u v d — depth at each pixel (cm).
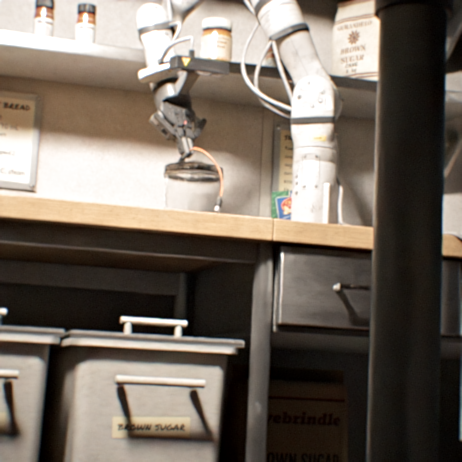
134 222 227.1
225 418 306.7
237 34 321.7
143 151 309.5
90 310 299.9
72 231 226.8
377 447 68.3
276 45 263.5
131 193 307.1
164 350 230.7
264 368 234.3
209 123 315.9
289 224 236.4
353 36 314.2
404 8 71.6
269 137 320.2
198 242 234.0
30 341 221.9
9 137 298.7
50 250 265.3
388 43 71.9
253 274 252.4
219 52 296.3
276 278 238.4
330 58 329.0
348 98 308.3
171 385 224.6
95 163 305.3
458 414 326.4
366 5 317.6
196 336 291.2
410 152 70.1
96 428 225.4
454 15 329.6
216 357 233.6
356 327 239.5
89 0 310.5
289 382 284.2
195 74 244.4
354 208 325.2
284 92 305.2
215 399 232.7
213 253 234.6
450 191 334.7
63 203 223.5
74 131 304.7
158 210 228.8
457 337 274.4
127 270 294.4
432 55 71.3
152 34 254.5
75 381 227.3
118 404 227.1
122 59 282.7
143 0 315.0
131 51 283.5
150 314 304.4
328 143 253.9
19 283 286.4
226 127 317.2
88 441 224.7
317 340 258.7
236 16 322.3
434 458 68.3
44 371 224.5
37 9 285.3
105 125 307.4
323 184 252.2
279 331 237.1
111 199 305.3
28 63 289.1
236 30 321.7
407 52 71.1
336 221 255.1
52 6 286.3
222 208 313.9
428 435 68.0
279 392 282.9
